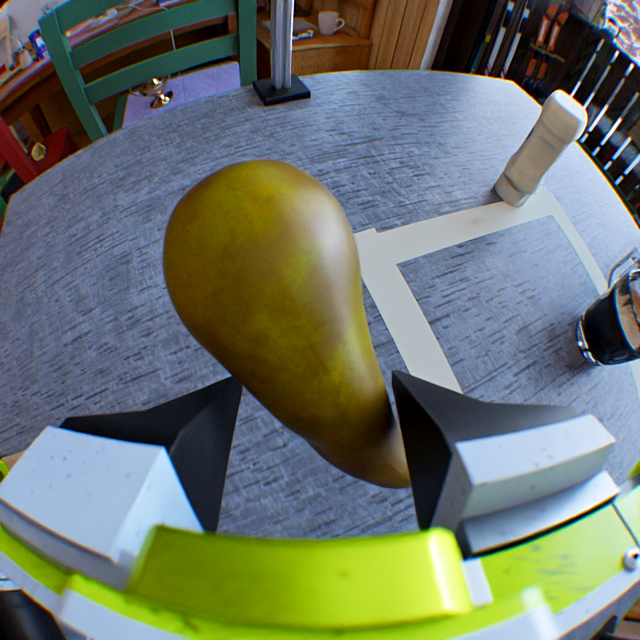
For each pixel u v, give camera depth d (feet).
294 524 0.624
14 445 0.572
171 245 0.248
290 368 0.268
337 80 1.202
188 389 0.708
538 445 0.165
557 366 0.806
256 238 0.230
